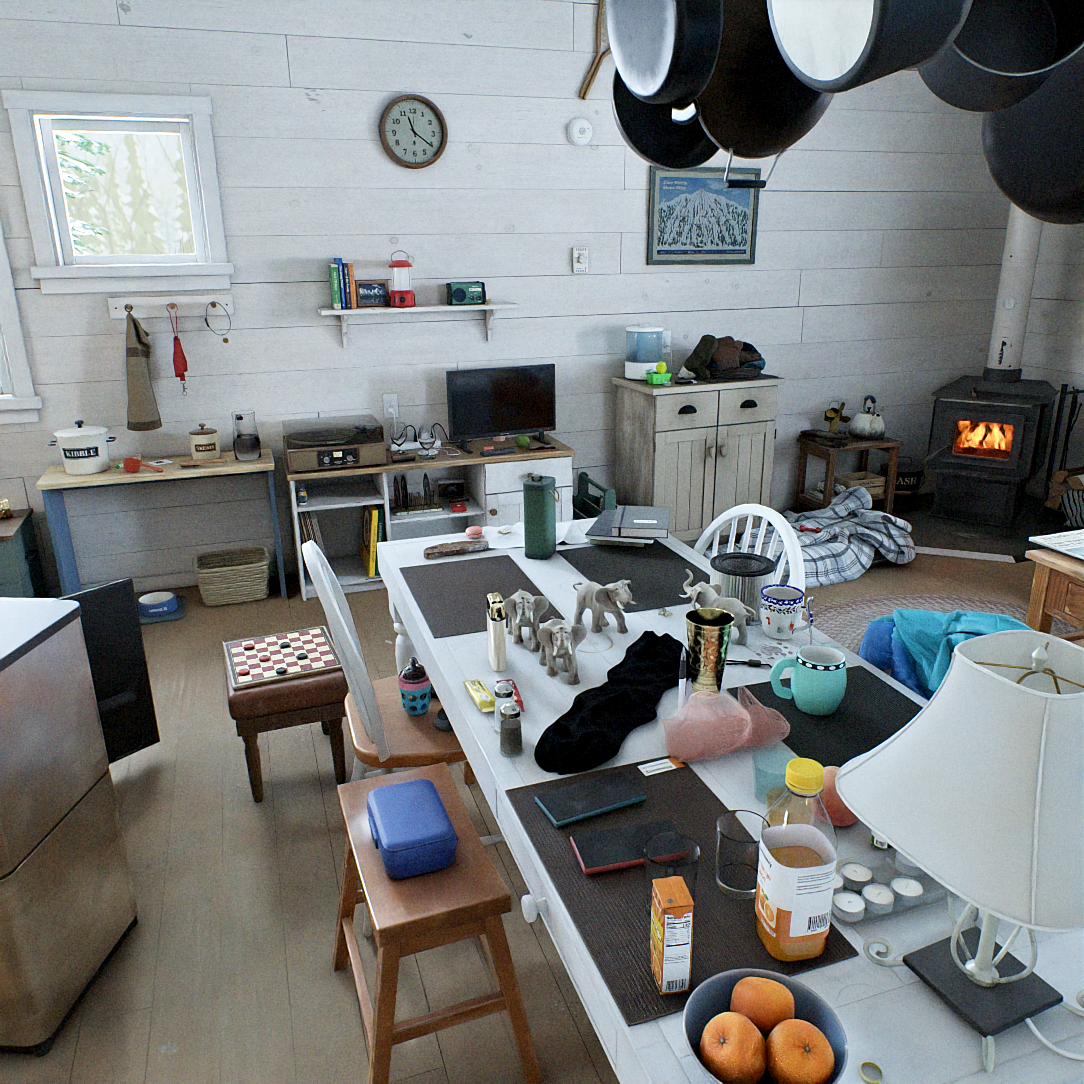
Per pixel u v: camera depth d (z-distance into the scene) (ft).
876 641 5.880
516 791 4.394
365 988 5.703
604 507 14.359
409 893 5.156
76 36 11.398
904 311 16.730
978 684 2.753
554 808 4.196
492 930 5.254
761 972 3.013
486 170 13.525
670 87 4.021
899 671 5.539
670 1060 2.945
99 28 11.451
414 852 5.240
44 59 11.362
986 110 3.292
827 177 15.397
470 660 5.798
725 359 14.365
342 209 13.036
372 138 12.880
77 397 12.651
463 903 5.013
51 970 5.831
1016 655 3.036
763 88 4.829
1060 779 2.579
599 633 6.174
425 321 13.974
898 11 2.683
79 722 6.113
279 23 12.076
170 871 7.556
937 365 17.355
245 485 13.771
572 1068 5.703
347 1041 5.918
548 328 14.589
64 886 5.962
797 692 5.042
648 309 15.058
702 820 4.152
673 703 5.224
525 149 13.618
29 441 12.621
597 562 7.525
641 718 4.954
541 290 14.362
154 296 12.524
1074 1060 2.926
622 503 15.389
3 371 12.418
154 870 7.571
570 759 4.543
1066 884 2.502
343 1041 5.918
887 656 5.812
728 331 15.668
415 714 7.054
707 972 3.288
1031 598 10.202
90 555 13.341
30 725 5.591
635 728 4.961
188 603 13.258
